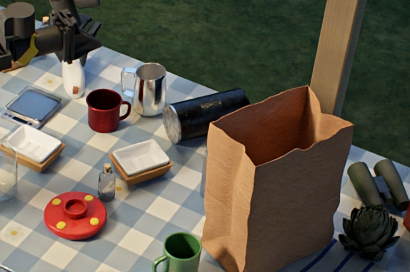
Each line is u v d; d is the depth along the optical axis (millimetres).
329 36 2905
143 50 4142
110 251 2268
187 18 4339
